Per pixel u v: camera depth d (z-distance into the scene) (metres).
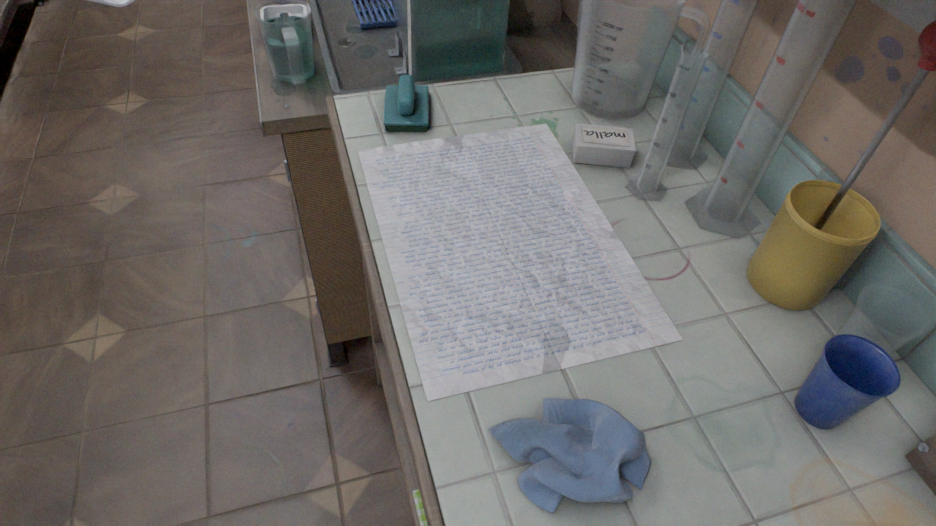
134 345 1.630
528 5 1.237
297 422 1.504
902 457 0.594
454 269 0.730
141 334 1.654
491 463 0.570
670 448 0.589
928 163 0.620
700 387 0.637
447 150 0.884
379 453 1.461
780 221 0.672
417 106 0.924
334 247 1.284
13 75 2.460
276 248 1.892
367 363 1.629
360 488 1.402
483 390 0.622
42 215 1.937
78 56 2.578
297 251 1.888
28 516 1.322
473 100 0.976
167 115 2.326
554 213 0.804
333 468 1.431
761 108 0.684
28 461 1.403
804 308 0.710
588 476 0.535
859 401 0.552
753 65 0.832
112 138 2.216
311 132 1.060
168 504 1.355
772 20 0.785
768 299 0.718
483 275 0.725
